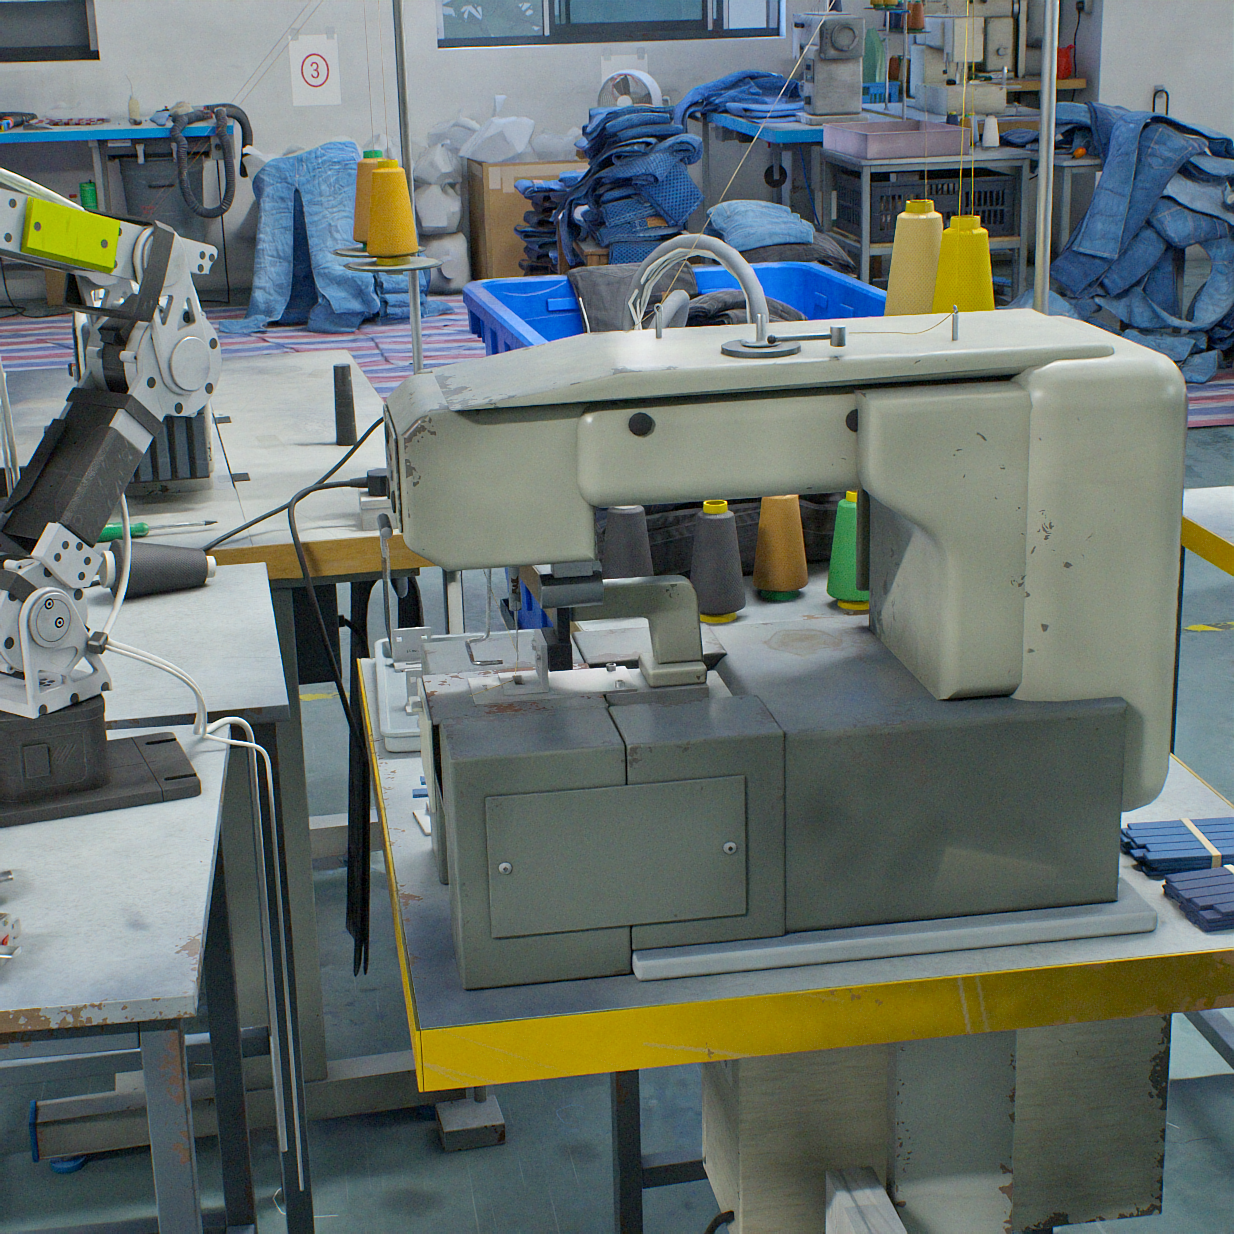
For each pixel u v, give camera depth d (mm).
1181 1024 2790
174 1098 1340
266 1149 2557
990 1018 1292
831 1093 1555
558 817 1250
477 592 4804
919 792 1288
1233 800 3514
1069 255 6913
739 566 2003
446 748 1256
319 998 2528
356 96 9384
